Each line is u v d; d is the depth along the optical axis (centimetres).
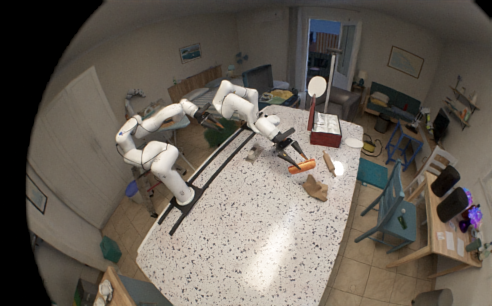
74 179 72.3
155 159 54.6
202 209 78.8
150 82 175.1
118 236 132.7
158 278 53.4
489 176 71.6
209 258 63.6
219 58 293.9
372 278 126.4
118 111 141.1
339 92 225.1
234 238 70.4
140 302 42.9
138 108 178.9
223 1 132.6
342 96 224.6
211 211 78.4
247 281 58.9
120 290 37.6
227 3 149.2
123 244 128.1
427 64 178.9
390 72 244.6
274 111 142.3
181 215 73.6
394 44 188.4
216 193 85.3
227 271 60.8
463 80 97.3
